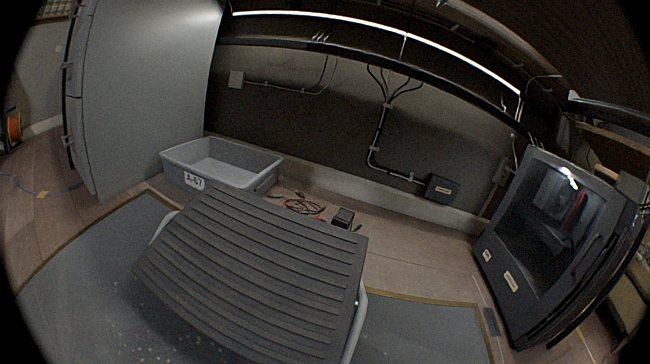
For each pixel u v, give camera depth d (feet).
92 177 0.824
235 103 2.346
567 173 0.793
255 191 1.761
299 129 2.338
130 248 0.851
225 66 2.157
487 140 1.917
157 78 1.281
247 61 2.094
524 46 0.900
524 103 1.590
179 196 1.561
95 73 0.561
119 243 0.818
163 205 1.370
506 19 0.557
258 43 1.832
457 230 2.398
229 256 0.930
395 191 2.384
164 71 1.328
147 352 0.391
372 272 1.450
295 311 0.785
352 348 0.723
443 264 1.687
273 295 0.831
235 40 1.843
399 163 2.269
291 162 2.487
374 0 1.417
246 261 0.929
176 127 1.825
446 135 2.024
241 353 0.563
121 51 0.722
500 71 1.547
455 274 1.570
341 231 1.239
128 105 1.060
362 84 2.004
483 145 1.953
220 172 2.174
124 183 1.239
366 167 2.367
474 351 0.789
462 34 1.370
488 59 1.538
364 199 2.495
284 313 0.771
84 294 0.337
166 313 0.653
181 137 1.964
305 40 1.899
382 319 1.062
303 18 1.670
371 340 0.908
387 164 2.303
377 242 1.818
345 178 2.434
